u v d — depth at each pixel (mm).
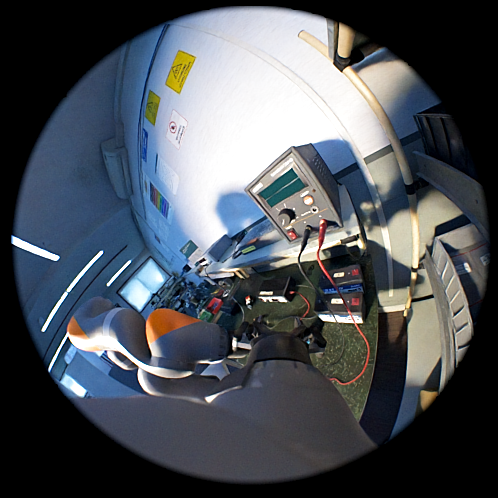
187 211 934
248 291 887
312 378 50
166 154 611
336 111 212
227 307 794
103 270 2233
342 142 269
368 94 107
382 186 279
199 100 323
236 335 158
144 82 247
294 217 226
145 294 3952
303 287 568
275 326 499
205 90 284
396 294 481
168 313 239
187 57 159
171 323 217
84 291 1562
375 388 285
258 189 223
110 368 1047
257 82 227
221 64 190
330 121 238
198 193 735
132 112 421
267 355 93
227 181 583
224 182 595
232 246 770
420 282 341
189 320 250
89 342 131
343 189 292
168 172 718
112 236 1912
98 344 146
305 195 185
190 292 1750
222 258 715
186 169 637
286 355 89
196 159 560
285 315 514
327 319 346
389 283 464
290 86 209
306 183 171
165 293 2752
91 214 1057
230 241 801
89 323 155
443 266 141
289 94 230
